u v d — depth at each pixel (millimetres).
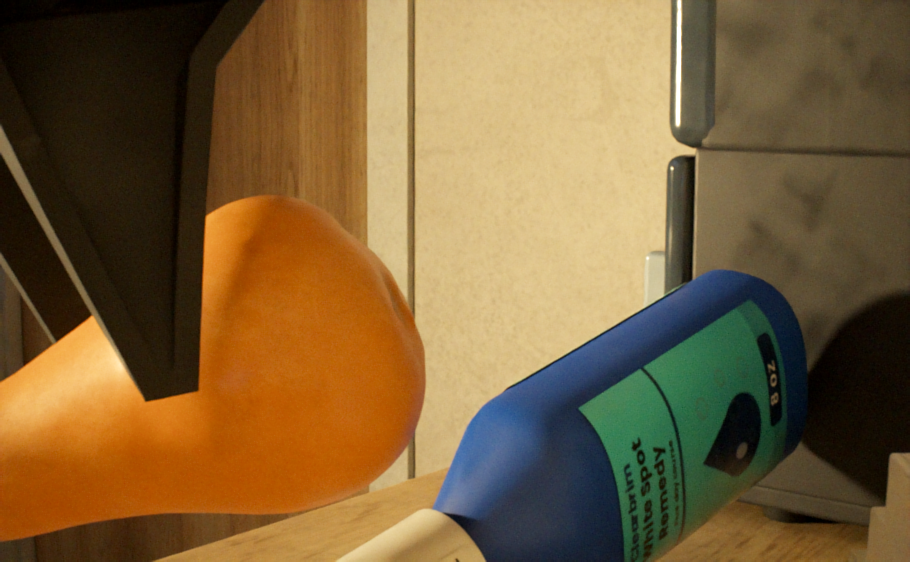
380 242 1404
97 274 223
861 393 380
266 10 1616
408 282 1387
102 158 228
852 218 376
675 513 328
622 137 1206
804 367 356
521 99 1277
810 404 391
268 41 1619
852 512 385
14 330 2059
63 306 297
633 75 1190
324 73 1560
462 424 1371
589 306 1250
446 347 1374
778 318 350
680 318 342
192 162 226
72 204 226
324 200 1582
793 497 398
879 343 374
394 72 1366
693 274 414
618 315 1229
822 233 383
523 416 308
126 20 229
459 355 1364
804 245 387
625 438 311
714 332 337
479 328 1342
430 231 1372
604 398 313
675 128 412
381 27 1372
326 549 385
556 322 1277
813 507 393
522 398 315
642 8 1176
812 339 388
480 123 1313
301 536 397
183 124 225
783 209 390
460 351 1362
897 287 369
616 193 1216
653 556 329
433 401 1394
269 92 1627
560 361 332
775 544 388
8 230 298
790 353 351
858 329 378
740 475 346
